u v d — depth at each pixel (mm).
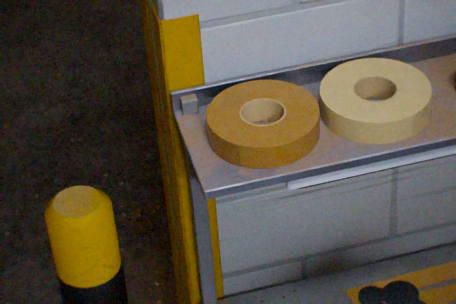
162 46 1989
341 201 2341
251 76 2053
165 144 2293
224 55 2042
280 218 2323
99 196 2288
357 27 2084
